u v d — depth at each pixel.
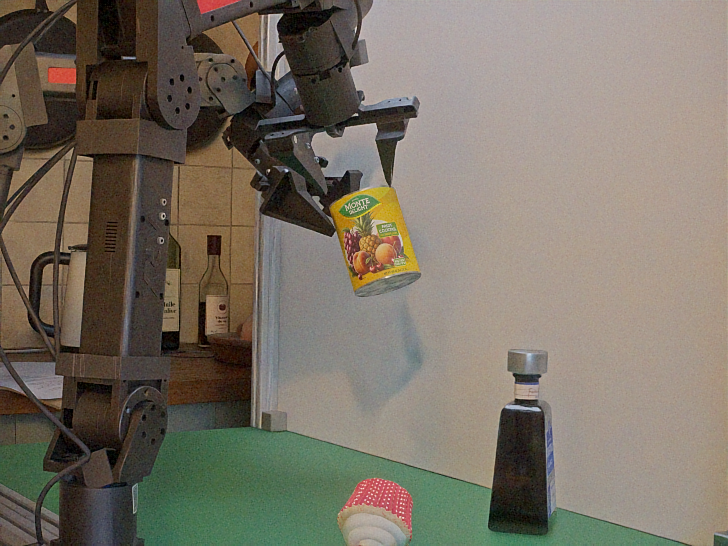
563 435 1.412
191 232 2.876
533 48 1.453
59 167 2.706
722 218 1.229
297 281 1.879
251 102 1.493
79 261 2.432
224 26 2.910
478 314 1.534
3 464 1.592
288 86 1.516
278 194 1.437
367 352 1.728
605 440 1.358
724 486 1.227
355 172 1.514
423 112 1.624
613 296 1.349
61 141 2.663
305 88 1.290
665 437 1.289
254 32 2.952
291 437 1.844
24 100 1.421
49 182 2.696
